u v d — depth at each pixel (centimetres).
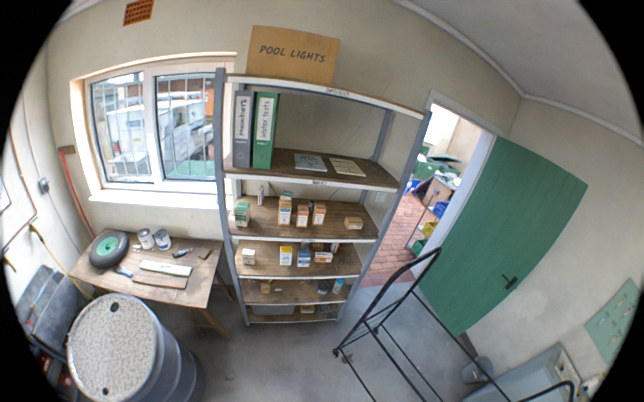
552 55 36.6
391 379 124.3
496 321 126.1
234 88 84.0
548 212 86.1
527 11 25.0
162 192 117.6
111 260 79.0
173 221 120.0
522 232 108.0
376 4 67.4
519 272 106.3
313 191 129.5
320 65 61.2
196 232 129.6
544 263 92.8
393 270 246.5
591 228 54.4
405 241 308.4
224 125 104.2
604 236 42.5
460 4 48.1
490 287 131.5
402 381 122.3
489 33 58.6
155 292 83.2
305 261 120.0
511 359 94.3
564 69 37.2
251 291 134.0
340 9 68.2
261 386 106.0
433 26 75.6
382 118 108.6
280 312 152.3
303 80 57.8
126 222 109.5
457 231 176.4
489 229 140.1
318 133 107.9
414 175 610.4
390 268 249.1
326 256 126.7
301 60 58.7
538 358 65.3
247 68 55.7
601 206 46.4
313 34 53.5
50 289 42.9
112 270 79.3
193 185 121.0
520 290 110.5
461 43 81.8
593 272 47.3
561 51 28.8
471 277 153.9
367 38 79.6
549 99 78.3
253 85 84.9
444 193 390.0
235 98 59.6
